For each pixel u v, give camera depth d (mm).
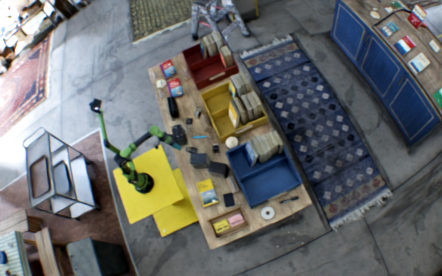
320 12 3510
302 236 2358
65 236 2682
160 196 1971
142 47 3737
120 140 3114
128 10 4280
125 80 3512
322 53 3186
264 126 2061
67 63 4005
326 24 3392
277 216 1768
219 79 2283
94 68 3765
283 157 1834
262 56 3289
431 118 1907
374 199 2364
